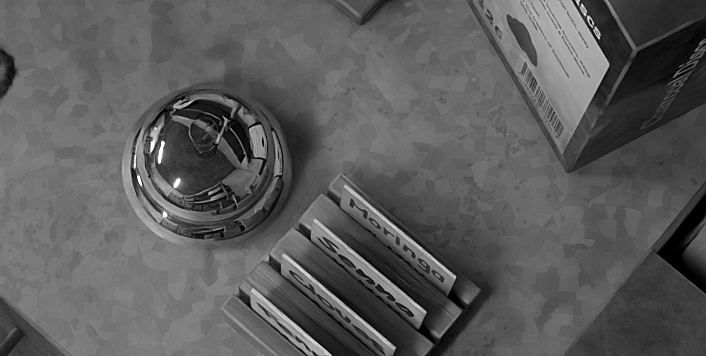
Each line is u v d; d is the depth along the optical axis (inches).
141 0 37.03
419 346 34.38
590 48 31.53
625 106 33.11
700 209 35.22
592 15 30.66
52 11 36.88
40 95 36.36
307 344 33.45
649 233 36.10
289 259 33.45
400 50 36.96
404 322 34.50
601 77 31.69
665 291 33.50
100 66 36.59
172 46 36.78
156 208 35.21
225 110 34.69
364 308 34.54
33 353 56.21
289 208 35.93
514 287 35.67
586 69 32.24
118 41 36.76
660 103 34.51
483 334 35.38
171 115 34.65
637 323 33.31
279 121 36.43
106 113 36.32
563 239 35.99
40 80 36.45
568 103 34.10
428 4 37.27
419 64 36.90
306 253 34.79
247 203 34.75
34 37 36.71
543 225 36.05
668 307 33.42
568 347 35.38
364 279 34.41
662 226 36.15
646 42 29.61
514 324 35.46
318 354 33.46
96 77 36.52
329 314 34.60
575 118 34.13
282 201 35.73
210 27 36.93
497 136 36.54
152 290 35.34
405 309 33.98
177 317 35.21
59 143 36.10
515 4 34.32
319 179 36.12
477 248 35.86
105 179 35.93
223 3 37.09
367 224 34.78
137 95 36.45
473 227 35.98
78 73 36.53
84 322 35.10
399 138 36.43
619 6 29.76
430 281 34.81
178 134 34.46
